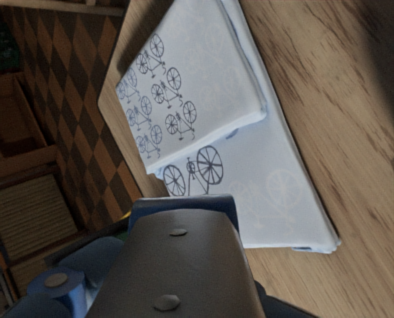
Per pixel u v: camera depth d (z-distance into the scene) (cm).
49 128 370.9
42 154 365.0
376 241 19.2
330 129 19.3
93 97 244.3
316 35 18.3
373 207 18.7
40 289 9.5
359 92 17.4
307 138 20.7
